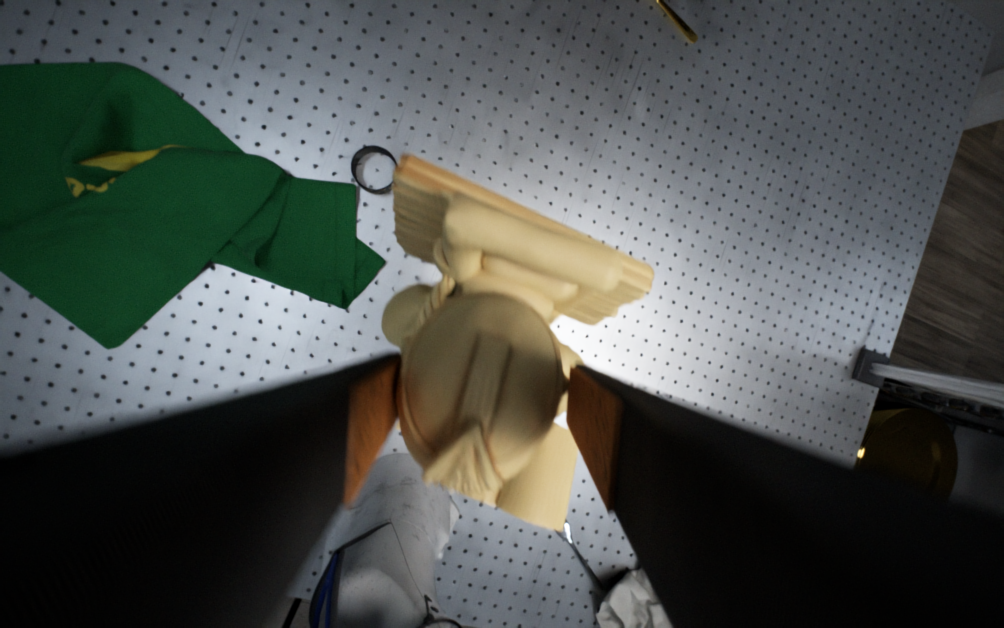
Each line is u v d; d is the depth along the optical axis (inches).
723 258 27.05
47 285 19.64
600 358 25.66
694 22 25.79
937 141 30.15
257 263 20.73
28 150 19.23
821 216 28.44
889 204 29.56
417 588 14.43
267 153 21.33
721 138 26.58
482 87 23.36
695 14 25.88
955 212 73.10
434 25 22.67
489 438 2.99
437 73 22.83
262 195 20.81
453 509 23.85
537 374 3.17
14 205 19.23
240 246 20.51
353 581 14.68
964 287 74.42
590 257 4.15
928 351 73.47
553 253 4.13
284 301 21.85
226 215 20.48
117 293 20.23
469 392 2.89
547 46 23.99
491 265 4.81
